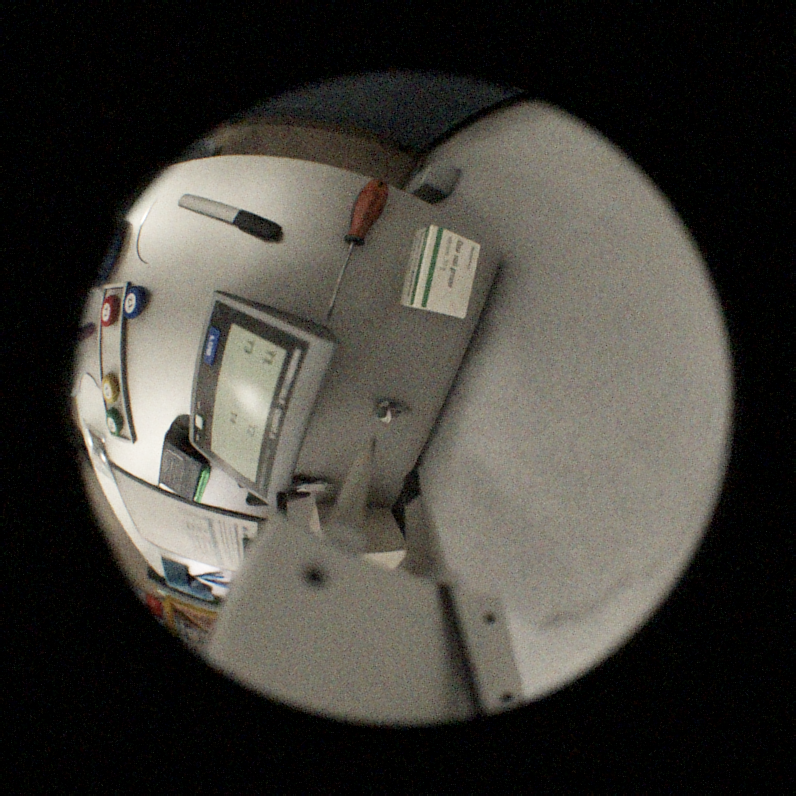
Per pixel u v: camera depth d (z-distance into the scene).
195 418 0.162
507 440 0.231
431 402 0.294
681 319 0.072
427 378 0.277
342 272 0.173
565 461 0.168
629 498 0.105
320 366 0.146
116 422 0.114
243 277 0.159
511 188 0.249
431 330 0.253
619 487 0.117
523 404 0.221
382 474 0.315
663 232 0.060
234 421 0.157
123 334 0.103
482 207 0.313
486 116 0.291
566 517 0.151
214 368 0.148
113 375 0.105
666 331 0.089
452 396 0.321
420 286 0.193
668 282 0.077
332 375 0.234
